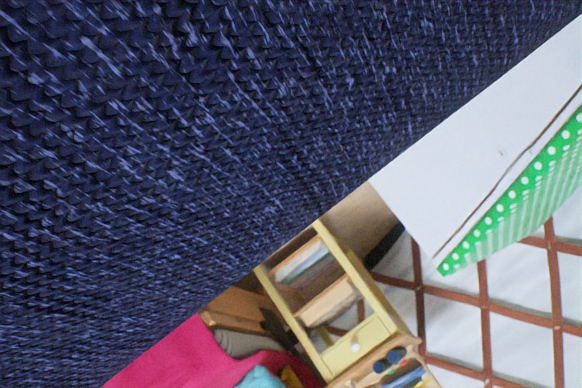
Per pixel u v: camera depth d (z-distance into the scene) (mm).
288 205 528
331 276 3022
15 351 460
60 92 288
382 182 1969
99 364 571
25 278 392
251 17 322
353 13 367
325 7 348
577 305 2357
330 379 2147
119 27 277
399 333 2092
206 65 332
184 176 405
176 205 427
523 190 1579
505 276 2572
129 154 355
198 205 444
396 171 1912
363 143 514
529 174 1552
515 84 1527
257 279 2498
